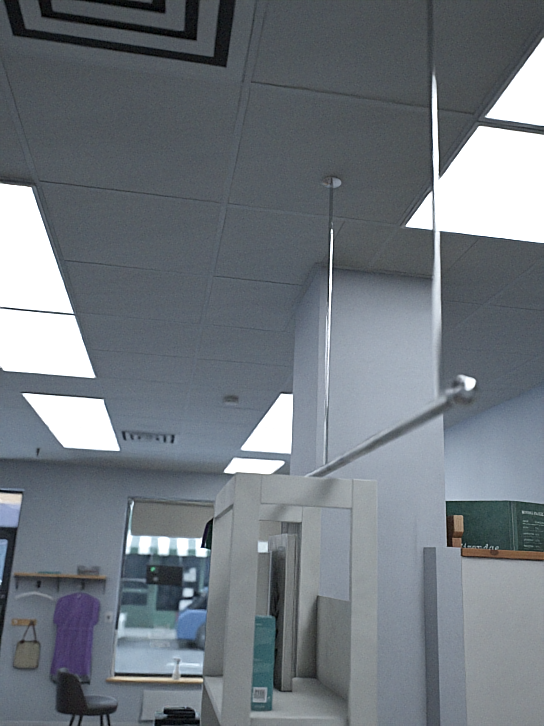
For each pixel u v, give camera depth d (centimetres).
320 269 268.2
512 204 216.9
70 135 193.5
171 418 563.0
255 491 161.6
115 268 279.7
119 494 855.9
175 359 400.1
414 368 263.0
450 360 379.1
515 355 365.7
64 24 152.1
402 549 243.1
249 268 274.2
